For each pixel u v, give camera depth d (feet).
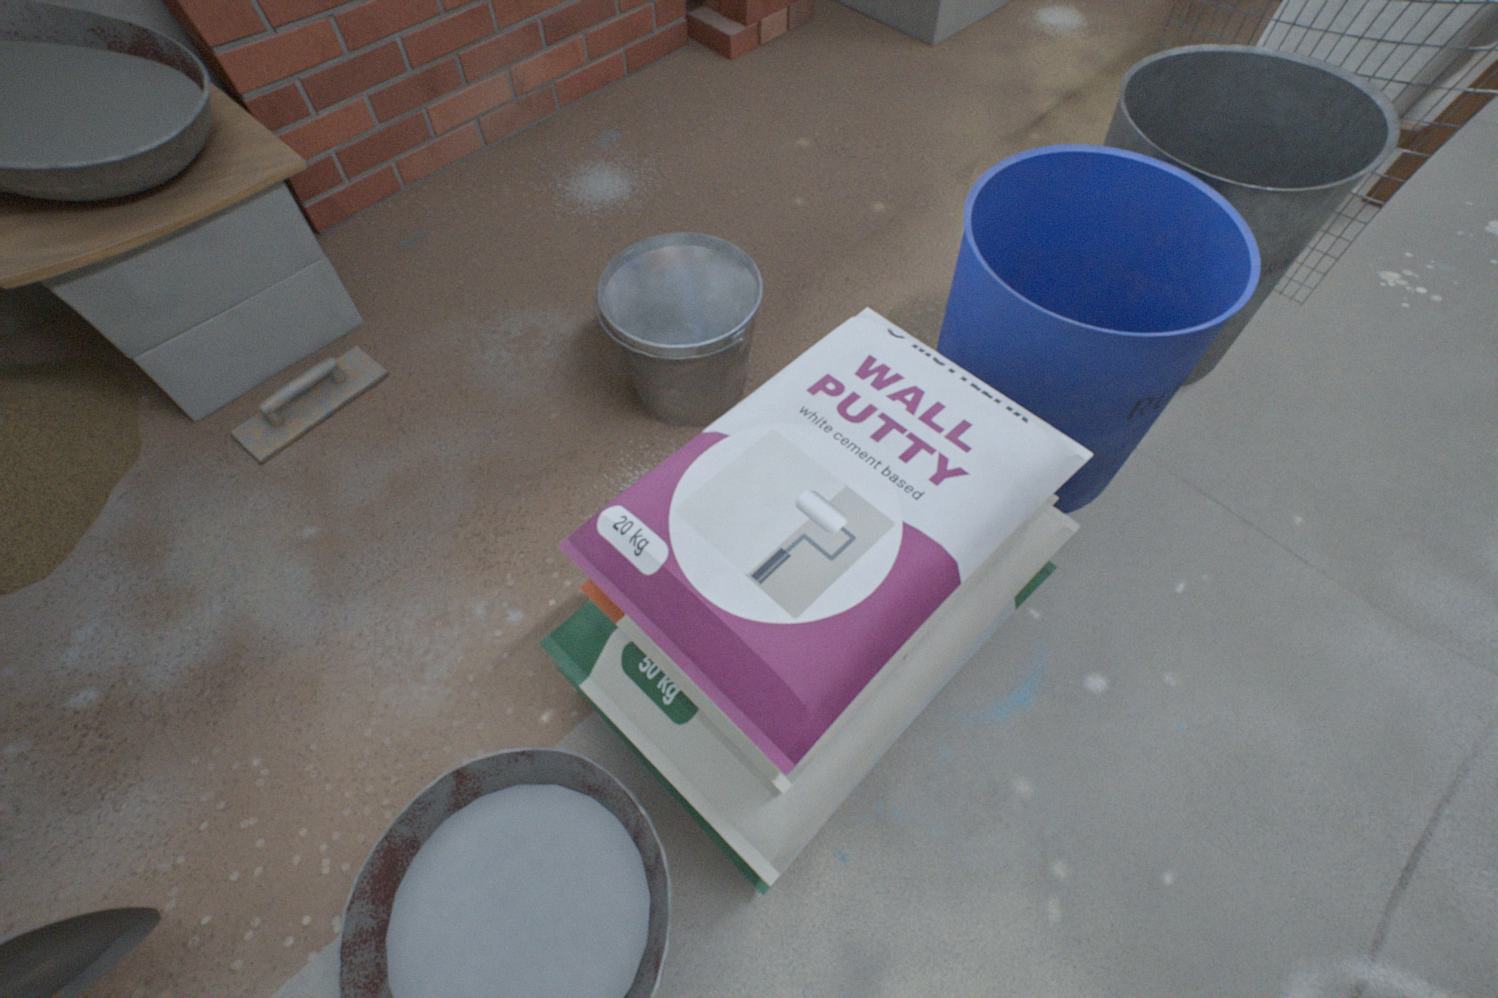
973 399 3.300
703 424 5.248
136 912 3.516
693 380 4.771
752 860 3.209
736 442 3.148
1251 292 3.590
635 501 3.050
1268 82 4.790
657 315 5.365
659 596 2.919
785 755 2.695
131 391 5.398
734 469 3.076
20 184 4.144
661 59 7.655
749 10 7.430
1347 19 5.130
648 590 2.946
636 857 3.674
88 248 4.247
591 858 3.656
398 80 5.982
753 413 3.248
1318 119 4.698
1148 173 4.167
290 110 5.556
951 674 4.033
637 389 5.155
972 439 3.163
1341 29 5.167
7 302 5.559
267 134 4.834
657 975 3.253
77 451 4.958
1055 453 3.225
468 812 3.777
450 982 3.382
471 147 6.762
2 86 4.542
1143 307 4.646
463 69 6.287
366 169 6.214
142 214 4.410
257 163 4.676
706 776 3.323
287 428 5.168
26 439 4.816
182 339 4.866
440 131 6.462
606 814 3.776
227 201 4.523
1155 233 4.349
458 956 3.439
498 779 3.815
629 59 7.368
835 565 2.846
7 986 3.375
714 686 2.825
